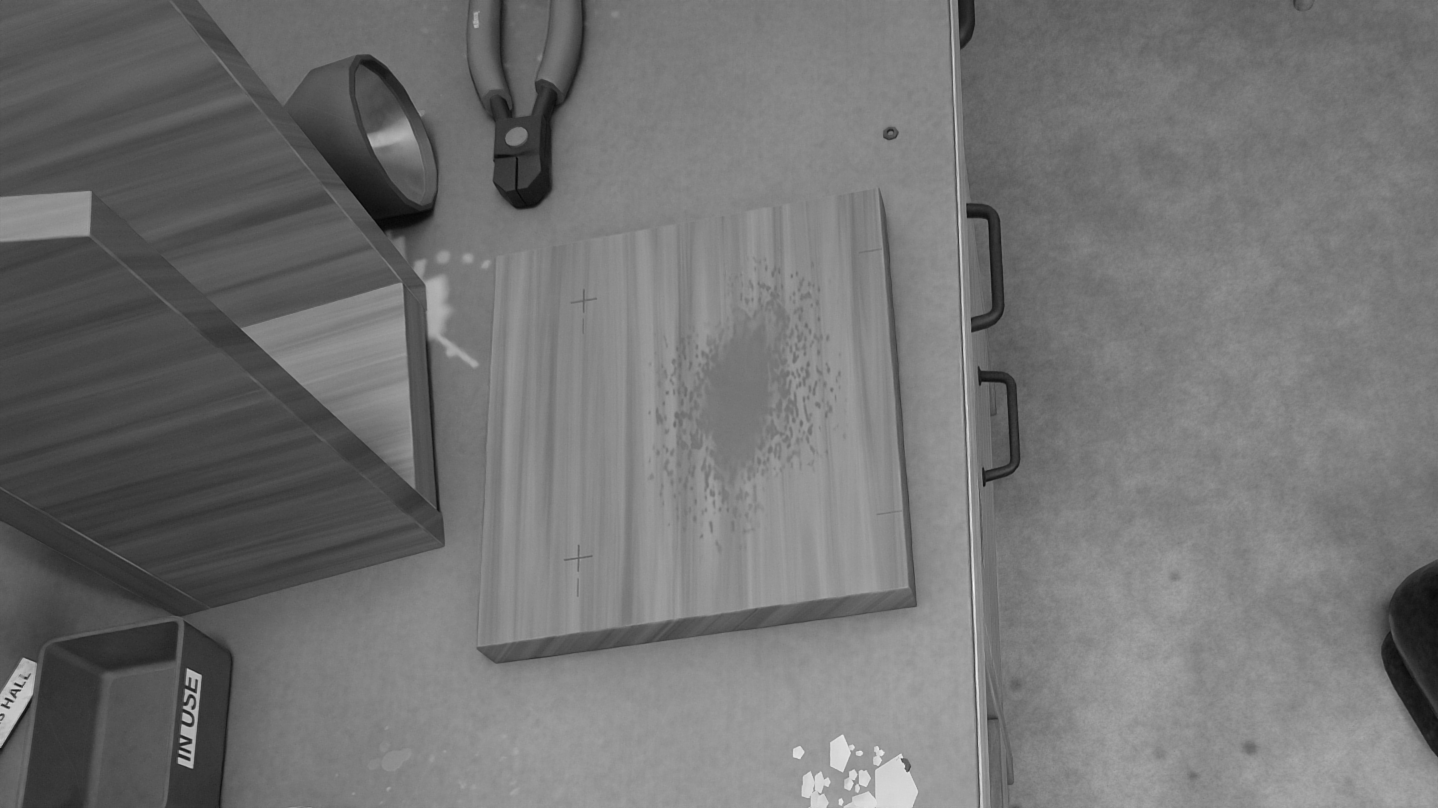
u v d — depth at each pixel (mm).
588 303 460
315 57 549
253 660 453
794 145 489
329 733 438
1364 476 1379
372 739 434
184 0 361
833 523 413
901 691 408
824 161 484
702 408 436
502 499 438
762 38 509
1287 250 1487
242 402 359
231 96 385
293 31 556
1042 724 1348
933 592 417
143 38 362
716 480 426
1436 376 1404
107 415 353
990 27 1672
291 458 388
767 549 414
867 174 478
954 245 461
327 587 458
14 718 458
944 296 454
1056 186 1572
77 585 477
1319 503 1378
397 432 450
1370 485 1375
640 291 457
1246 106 1563
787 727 410
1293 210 1504
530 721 426
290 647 452
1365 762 1279
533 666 433
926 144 478
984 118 1625
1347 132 1527
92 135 388
